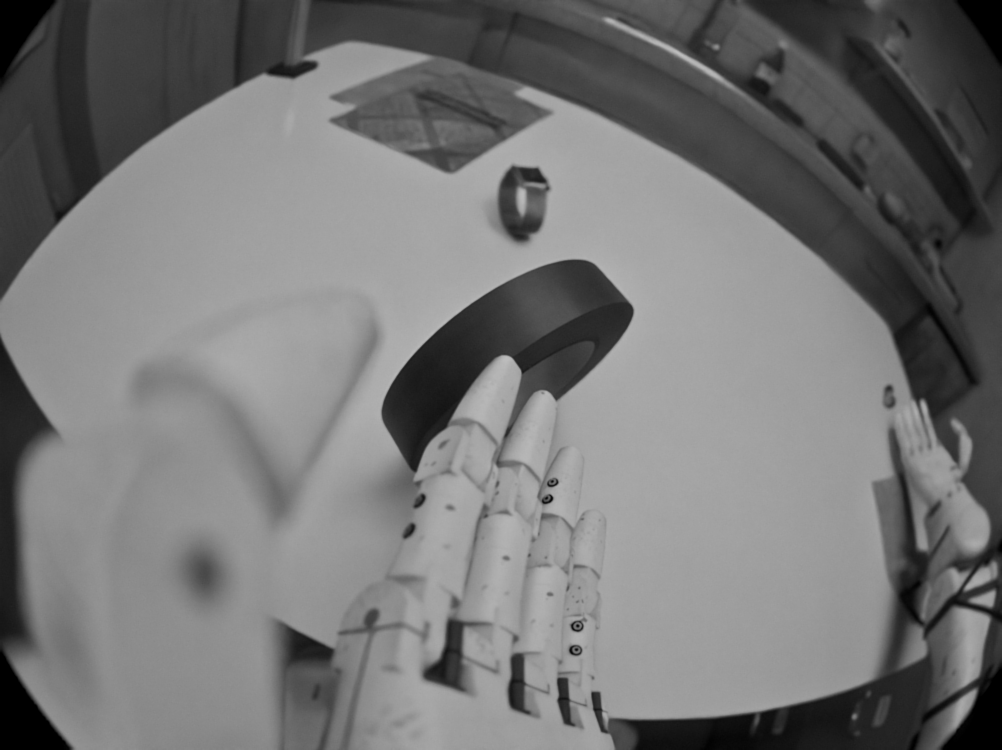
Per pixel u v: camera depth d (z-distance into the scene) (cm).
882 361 53.2
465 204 35.7
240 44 110.6
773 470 30.0
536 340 13.5
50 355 15.7
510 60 65.0
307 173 32.5
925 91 47.6
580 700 7.7
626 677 18.4
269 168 31.7
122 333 19.5
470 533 8.0
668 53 52.8
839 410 38.6
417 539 7.2
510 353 13.4
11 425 49.8
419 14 59.1
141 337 20.0
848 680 19.5
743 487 28.1
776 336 41.0
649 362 31.8
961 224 78.5
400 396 15.0
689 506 25.8
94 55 39.2
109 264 21.3
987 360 64.2
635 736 43.1
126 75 61.8
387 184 34.4
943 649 11.2
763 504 27.8
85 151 68.4
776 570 24.8
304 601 16.5
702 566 23.6
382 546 19.4
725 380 33.7
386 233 31.0
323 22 61.0
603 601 20.8
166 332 20.9
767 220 61.6
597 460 25.8
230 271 24.9
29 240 61.7
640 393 29.8
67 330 17.3
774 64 76.8
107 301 19.9
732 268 45.4
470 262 31.8
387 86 46.5
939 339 68.7
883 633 23.1
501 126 46.8
